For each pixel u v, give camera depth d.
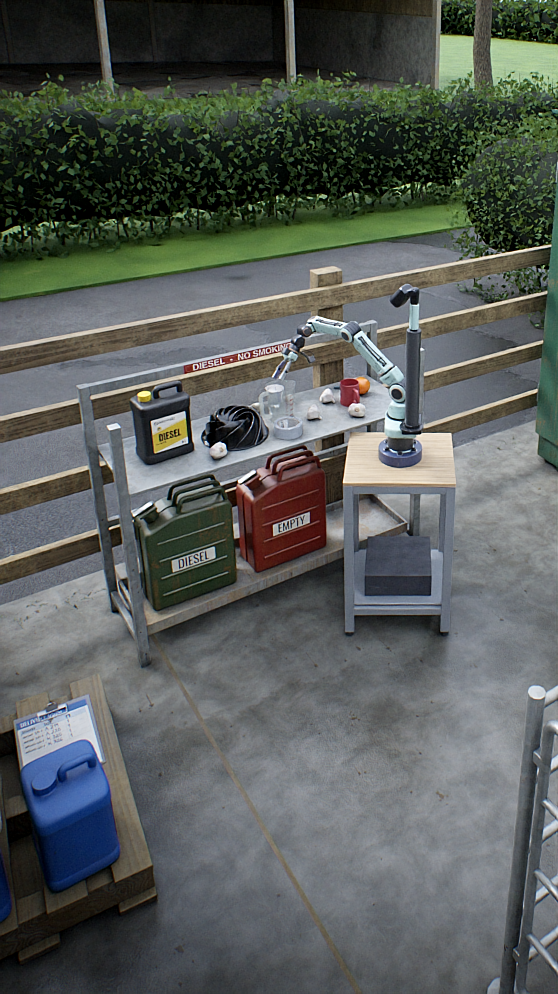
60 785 2.203
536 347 4.578
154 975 2.159
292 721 2.925
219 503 3.249
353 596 3.246
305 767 2.754
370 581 3.297
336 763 2.773
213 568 3.327
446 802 2.655
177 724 2.894
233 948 2.227
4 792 2.602
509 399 4.609
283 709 2.972
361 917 2.315
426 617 3.441
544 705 1.758
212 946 2.230
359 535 3.757
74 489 3.219
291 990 2.140
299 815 2.593
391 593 3.325
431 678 3.134
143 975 2.158
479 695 3.067
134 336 3.162
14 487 3.093
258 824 2.559
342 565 3.731
